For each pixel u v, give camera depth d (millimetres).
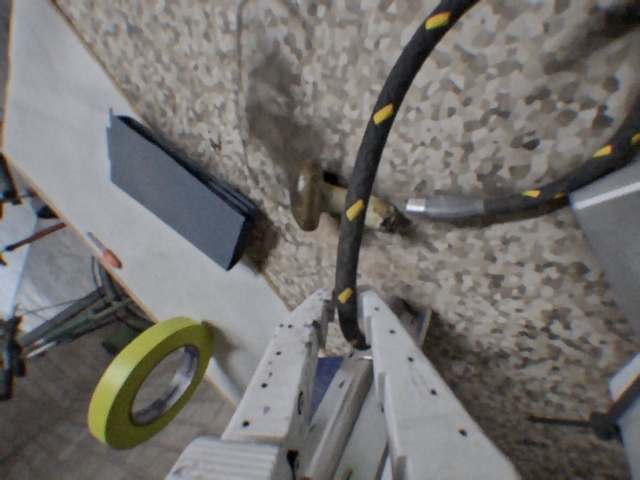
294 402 76
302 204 156
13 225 3292
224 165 213
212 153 212
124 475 888
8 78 1918
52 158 313
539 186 135
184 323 308
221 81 180
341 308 108
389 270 195
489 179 142
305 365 85
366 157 91
